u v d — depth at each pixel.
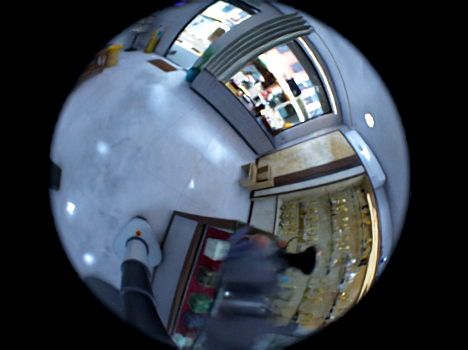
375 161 0.400
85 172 0.286
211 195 1.329
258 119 1.825
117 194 0.554
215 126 1.699
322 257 0.684
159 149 0.956
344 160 0.863
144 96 0.812
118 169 0.596
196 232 0.474
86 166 0.298
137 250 0.308
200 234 0.465
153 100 0.919
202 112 1.547
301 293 0.497
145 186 0.784
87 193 0.287
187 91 1.385
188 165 1.189
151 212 0.768
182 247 0.483
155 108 0.945
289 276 0.813
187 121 1.295
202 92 1.469
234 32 0.551
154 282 0.420
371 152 0.478
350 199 0.765
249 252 0.059
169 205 0.921
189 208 1.072
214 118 1.733
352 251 0.379
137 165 0.754
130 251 0.265
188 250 0.425
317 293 0.342
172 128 1.109
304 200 1.392
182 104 1.272
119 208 0.540
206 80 1.255
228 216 1.443
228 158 1.741
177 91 1.228
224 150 1.716
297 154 1.624
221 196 1.443
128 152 0.690
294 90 1.330
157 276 0.452
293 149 1.754
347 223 0.659
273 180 1.670
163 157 0.978
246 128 1.950
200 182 1.258
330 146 1.139
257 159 2.407
